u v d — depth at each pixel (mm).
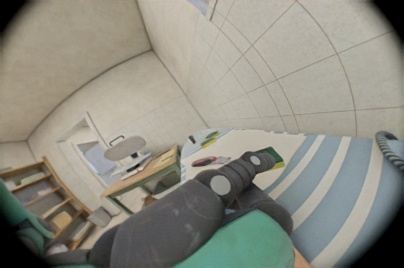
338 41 61
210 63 429
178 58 716
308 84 156
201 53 425
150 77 1253
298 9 71
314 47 100
